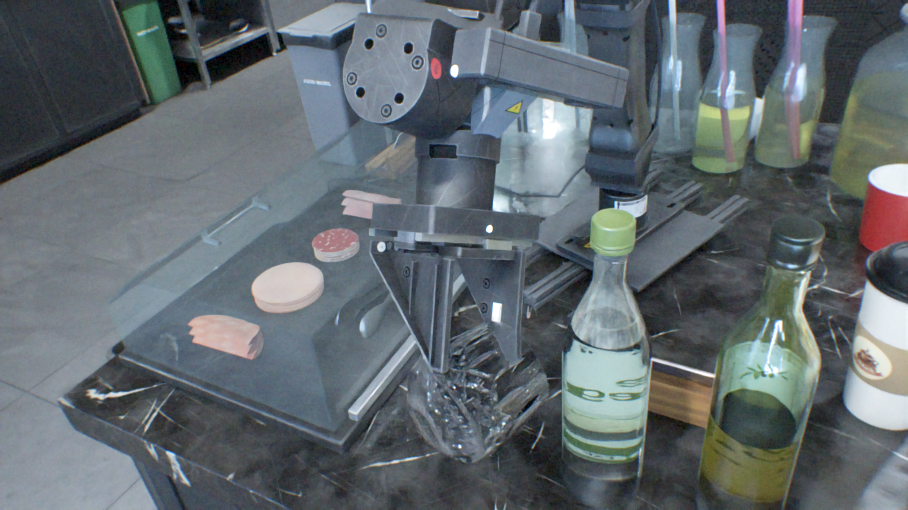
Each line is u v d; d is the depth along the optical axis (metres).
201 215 2.998
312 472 0.671
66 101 3.636
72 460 1.914
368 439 0.697
